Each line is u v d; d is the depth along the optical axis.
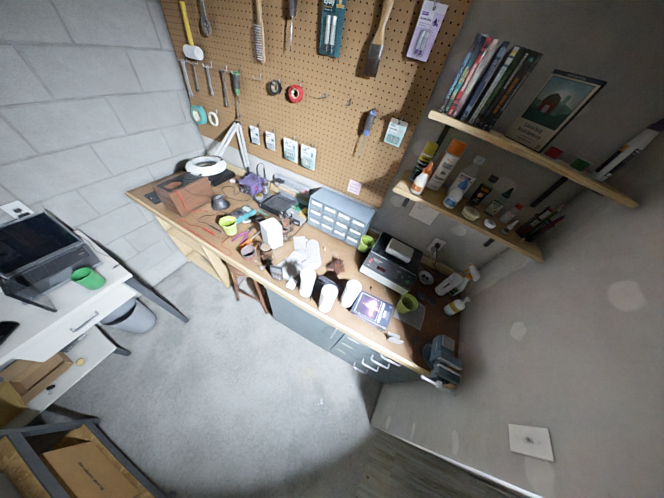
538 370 0.483
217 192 1.246
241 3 0.657
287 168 1.171
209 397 1.187
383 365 1.068
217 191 1.253
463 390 0.700
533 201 0.704
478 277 0.905
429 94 0.625
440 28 0.499
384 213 1.102
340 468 1.086
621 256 0.414
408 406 0.982
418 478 1.112
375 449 1.181
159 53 0.893
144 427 1.011
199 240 0.962
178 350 1.320
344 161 0.968
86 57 0.690
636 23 0.342
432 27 0.486
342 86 0.730
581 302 0.460
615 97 0.433
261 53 0.731
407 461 1.164
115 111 0.867
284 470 1.033
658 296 0.321
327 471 1.066
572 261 0.536
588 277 0.471
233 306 1.632
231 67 0.865
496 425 0.509
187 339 1.382
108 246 1.132
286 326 1.511
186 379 1.220
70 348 1.029
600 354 0.371
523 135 0.518
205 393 1.196
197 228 1.011
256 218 1.131
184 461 0.962
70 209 0.888
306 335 1.403
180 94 1.085
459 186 0.644
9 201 0.688
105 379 1.104
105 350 1.079
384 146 0.827
